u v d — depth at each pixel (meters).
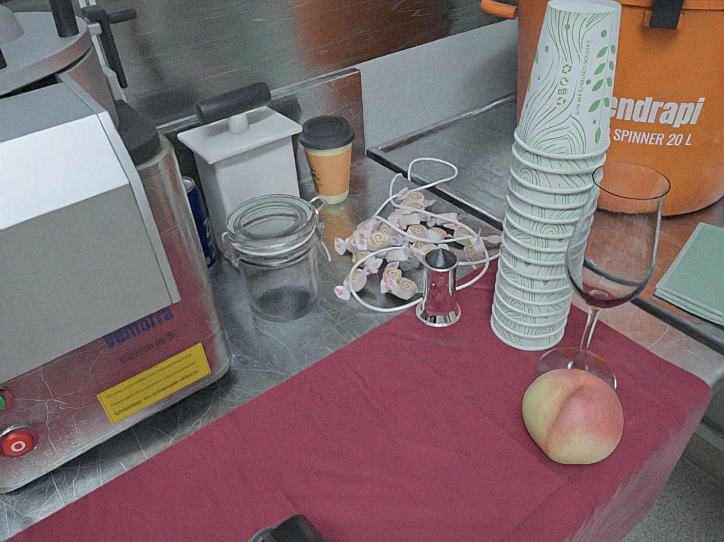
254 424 0.536
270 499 0.473
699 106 0.657
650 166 0.722
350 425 0.529
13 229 0.264
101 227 0.290
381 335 0.620
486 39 1.039
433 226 0.784
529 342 0.584
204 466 0.503
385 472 0.488
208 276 0.512
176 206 0.445
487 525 0.444
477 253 0.679
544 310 0.554
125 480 0.495
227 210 0.667
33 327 0.293
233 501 0.474
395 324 0.633
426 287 0.607
